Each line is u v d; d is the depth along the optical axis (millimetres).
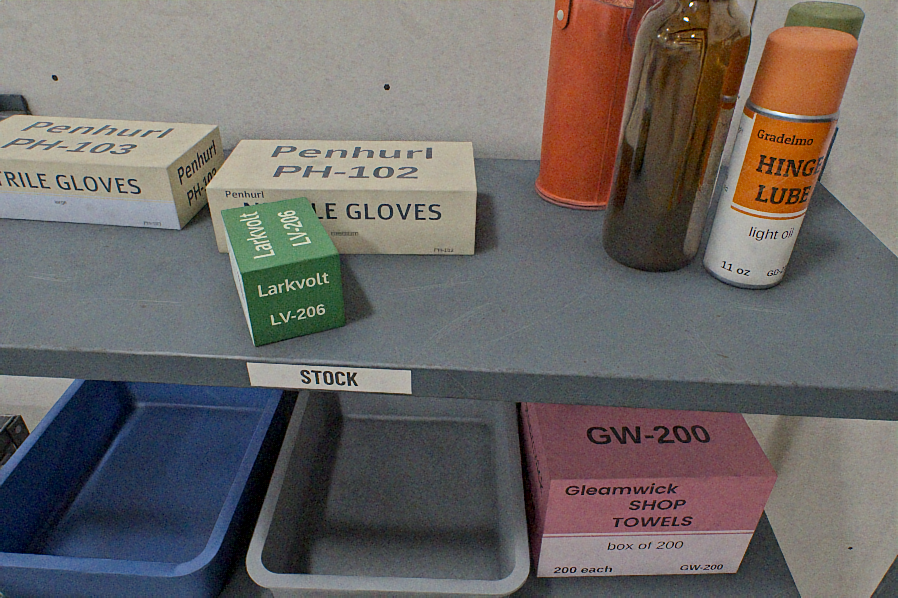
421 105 777
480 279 562
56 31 757
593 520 709
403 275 566
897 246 839
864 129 760
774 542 808
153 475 883
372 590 642
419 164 608
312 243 478
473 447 932
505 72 749
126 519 824
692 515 710
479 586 647
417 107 779
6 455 993
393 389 476
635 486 680
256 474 840
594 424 739
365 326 503
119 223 636
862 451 1040
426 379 469
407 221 577
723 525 721
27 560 666
